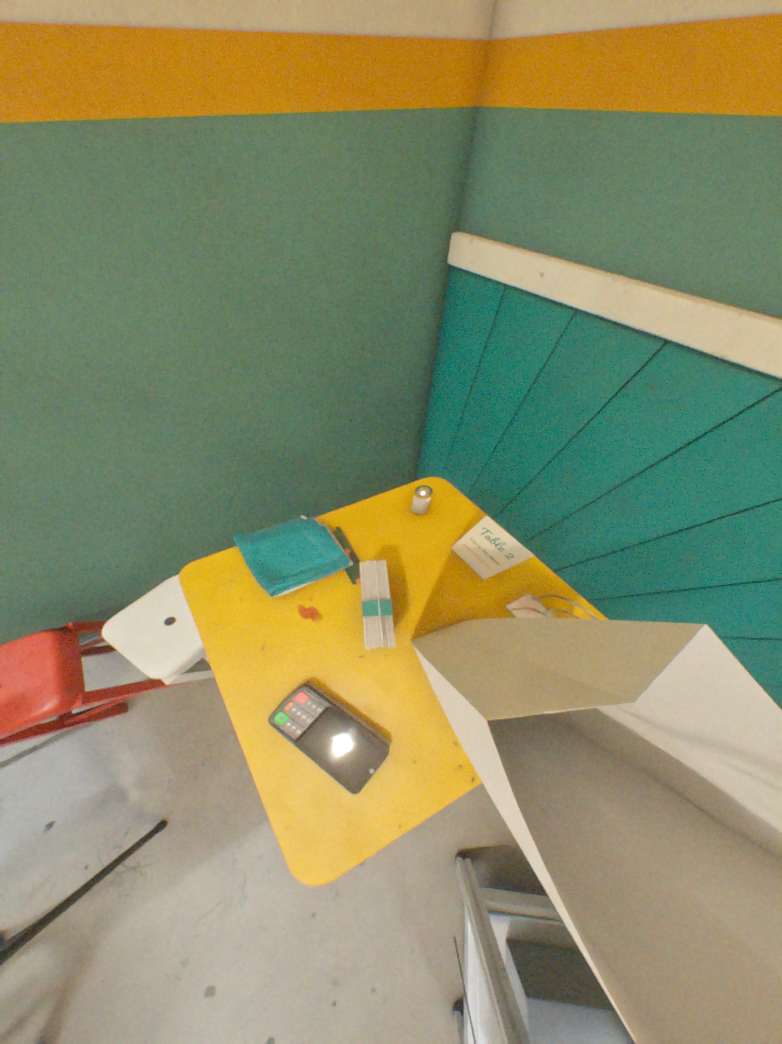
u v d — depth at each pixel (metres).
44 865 0.749
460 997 0.637
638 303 0.316
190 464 0.571
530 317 0.418
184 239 0.307
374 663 0.384
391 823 0.301
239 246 0.331
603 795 0.181
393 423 0.764
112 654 1.027
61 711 0.596
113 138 0.240
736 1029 0.086
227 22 0.221
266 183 0.300
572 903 0.135
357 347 0.516
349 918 0.699
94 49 0.207
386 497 0.539
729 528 0.397
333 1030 0.616
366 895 0.718
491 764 0.092
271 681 0.373
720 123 0.225
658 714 0.140
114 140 0.241
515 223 0.366
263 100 0.257
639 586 0.597
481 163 0.354
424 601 0.430
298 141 0.285
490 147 0.338
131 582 0.847
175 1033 0.615
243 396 0.496
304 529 0.474
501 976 0.491
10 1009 0.632
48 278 0.287
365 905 0.710
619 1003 0.086
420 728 0.345
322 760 0.314
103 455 0.472
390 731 0.344
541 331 0.419
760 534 0.374
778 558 0.376
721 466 0.359
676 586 0.527
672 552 0.488
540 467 0.593
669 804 0.165
